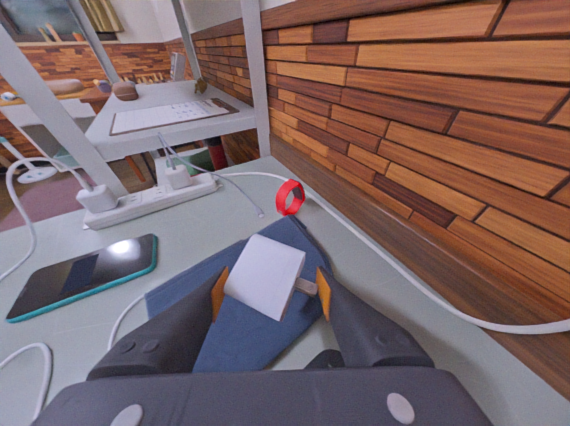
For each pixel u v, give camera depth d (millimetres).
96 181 366
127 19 1810
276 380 50
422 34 166
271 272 123
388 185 254
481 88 149
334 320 100
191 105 540
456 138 176
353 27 217
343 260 261
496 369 171
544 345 155
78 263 258
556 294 156
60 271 249
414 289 228
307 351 185
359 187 303
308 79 317
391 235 252
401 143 218
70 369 180
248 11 338
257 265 126
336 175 317
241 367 164
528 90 130
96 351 190
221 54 627
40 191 1677
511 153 149
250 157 772
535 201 146
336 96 276
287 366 177
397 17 178
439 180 198
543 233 149
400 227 235
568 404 154
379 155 252
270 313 112
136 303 225
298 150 395
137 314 216
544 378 163
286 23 300
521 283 170
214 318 105
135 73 2036
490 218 173
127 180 1786
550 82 123
